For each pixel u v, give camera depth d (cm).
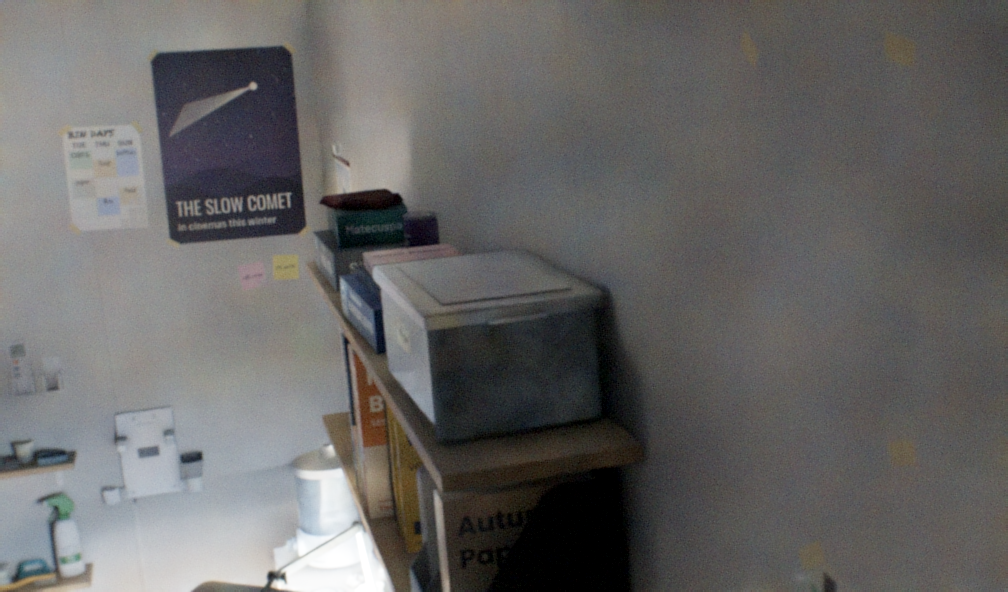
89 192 367.3
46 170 363.5
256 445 393.7
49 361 373.1
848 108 79.4
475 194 184.8
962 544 73.0
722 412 105.0
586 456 123.2
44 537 382.8
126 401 381.3
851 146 79.6
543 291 129.7
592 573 131.8
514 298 128.3
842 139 80.6
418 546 177.4
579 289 130.3
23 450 370.7
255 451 393.9
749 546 103.0
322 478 284.9
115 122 365.7
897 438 78.5
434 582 142.7
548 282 133.3
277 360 390.3
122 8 360.5
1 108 357.5
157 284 377.1
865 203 78.8
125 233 372.2
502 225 171.1
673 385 115.4
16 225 364.3
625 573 136.5
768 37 88.8
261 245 382.6
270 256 383.9
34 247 366.6
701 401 109.2
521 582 129.8
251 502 396.7
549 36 139.5
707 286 104.9
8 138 359.4
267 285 382.9
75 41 359.0
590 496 130.1
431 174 215.7
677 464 116.9
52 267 368.9
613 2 118.4
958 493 72.7
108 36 360.9
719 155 99.3
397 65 235.0
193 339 382.8
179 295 379.3
